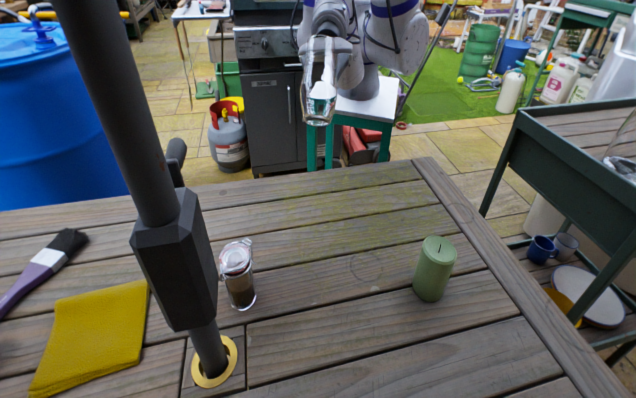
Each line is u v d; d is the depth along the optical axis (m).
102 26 0.192
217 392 0.422
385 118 1.051
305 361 0.456
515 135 0.962
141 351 0.459
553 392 0.435
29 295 0.522
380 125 1.072
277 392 0.424
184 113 2.804
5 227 0.634
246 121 1.765
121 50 0.206
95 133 1.107
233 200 0.719
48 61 0.942
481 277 0.578
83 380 0.424
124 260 0.582
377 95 1.175
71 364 0.434
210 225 0.657
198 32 4.947
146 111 0.236
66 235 0.594
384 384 0.436
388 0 0.809
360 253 0.612
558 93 2.485
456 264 0.599
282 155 1.947
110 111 0.216
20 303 0.511
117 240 0.618
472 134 2.675
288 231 0.651
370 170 0.826
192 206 0.313
